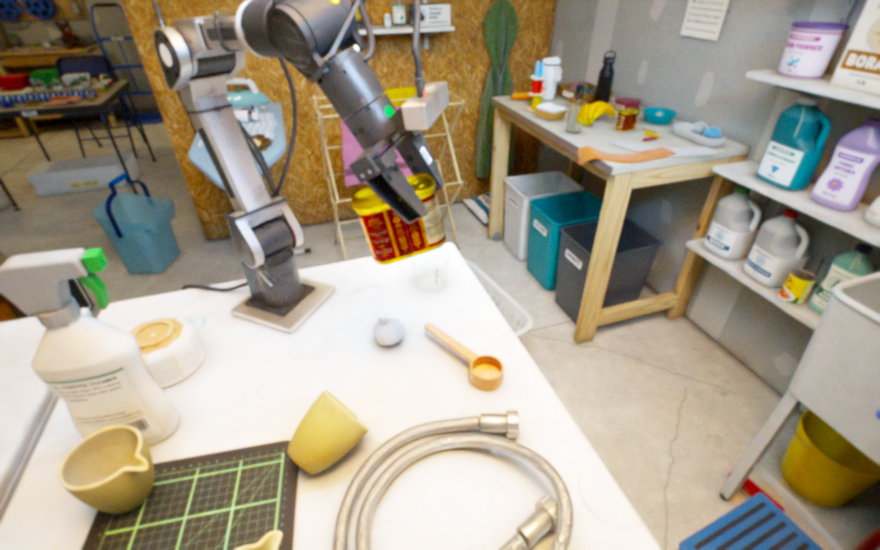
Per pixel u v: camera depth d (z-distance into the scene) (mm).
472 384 656
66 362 474
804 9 1518
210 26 525
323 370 679
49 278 435
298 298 792
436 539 479
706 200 2036
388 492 522
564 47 2835
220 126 654
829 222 1368
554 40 2923
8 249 2855
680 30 1998
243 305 791
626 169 1636
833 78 1349
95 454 500
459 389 648
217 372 676
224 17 507
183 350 648
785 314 1782
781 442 1692
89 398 509
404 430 575
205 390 647
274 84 2564
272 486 525
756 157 1774
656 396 1873
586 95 2288
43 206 3367
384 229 525
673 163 1696
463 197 3391
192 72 586
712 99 1911
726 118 1866
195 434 587
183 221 3165
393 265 917
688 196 2129
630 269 2083
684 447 1675
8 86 3404
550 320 2276
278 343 728
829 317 1068
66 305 464
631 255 2026
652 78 2202
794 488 1529
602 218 1761
